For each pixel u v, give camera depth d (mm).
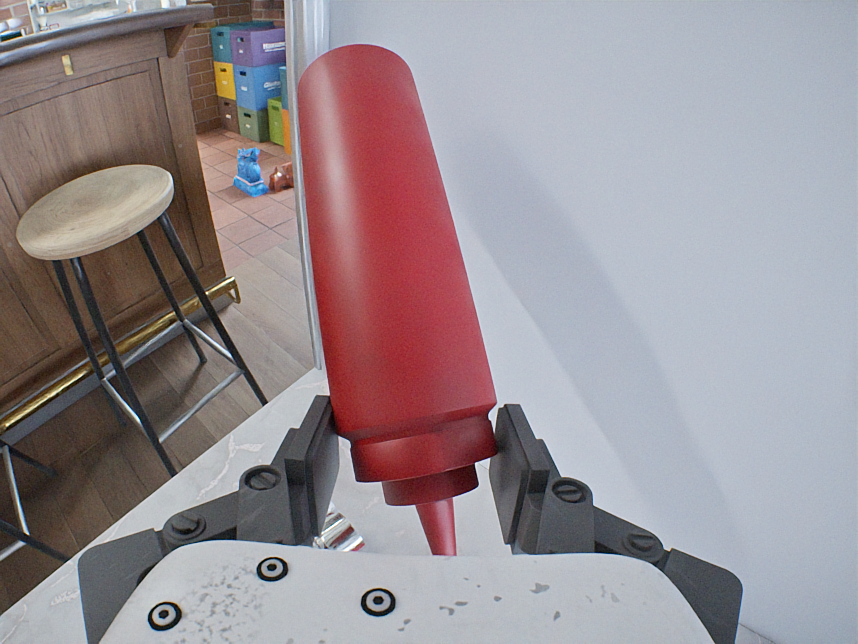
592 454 261
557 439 276
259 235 1977
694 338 177
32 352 981
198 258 1389
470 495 334
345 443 361
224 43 2559
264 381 1342
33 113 720
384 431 114
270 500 87
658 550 79
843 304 122
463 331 125
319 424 119
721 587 68
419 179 137
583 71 149
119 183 713
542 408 270
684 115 133
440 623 51
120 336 1237
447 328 121
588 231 188
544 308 228
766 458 176
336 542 216
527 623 51
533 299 230
